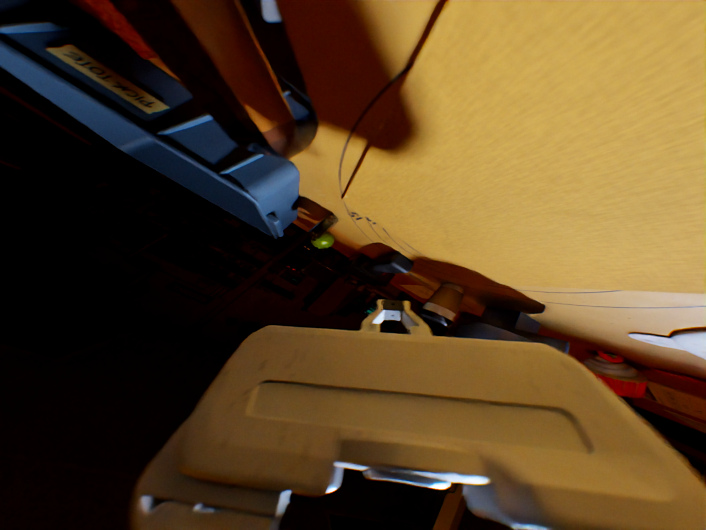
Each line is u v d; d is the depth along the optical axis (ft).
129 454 3.490
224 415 0.247
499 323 1.107
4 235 6.141
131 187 7.879
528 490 0.172
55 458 3.005
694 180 0.281
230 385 0.283
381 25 0.303
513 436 0.230
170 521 0.188
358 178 0.678
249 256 9.524
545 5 0.215
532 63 0.257
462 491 1.926
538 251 0.569
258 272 9.648
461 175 0.464
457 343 0.354
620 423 0.228
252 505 0.199
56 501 2.649
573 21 0.216
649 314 0.596
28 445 2.989
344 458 0.202
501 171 0.408
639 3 0.190
